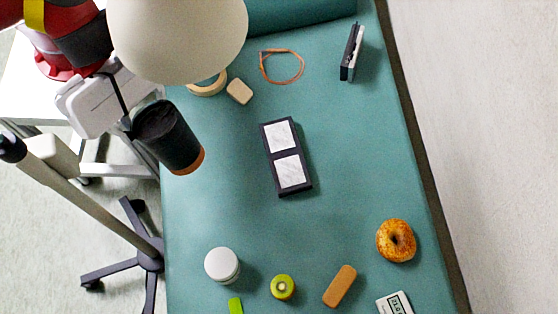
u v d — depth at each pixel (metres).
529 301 0.876
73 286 1.818
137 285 1.806
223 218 1.234
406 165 1.260
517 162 0.829
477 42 0.907
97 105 0.837
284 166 1.240
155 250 1.664
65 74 1.470
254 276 1.178
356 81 1.355
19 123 1.479
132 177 1.841
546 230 0.774
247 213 1.235
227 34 0.708
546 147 0.733
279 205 1.238
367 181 1.249
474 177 1.025
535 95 0.739
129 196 1.932
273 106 1.341
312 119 1.321
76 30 0.786
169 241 1.220
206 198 1.255
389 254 1.148
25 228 1.907
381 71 1.363
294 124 1.290
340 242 1.197
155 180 1.950
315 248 1.195
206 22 0.678
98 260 1.847
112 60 1.492
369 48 1.391
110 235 1.879
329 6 1.388
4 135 0.895
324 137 1.300
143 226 1.754
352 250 1.189
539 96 0.729
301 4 1.375
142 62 0.704
